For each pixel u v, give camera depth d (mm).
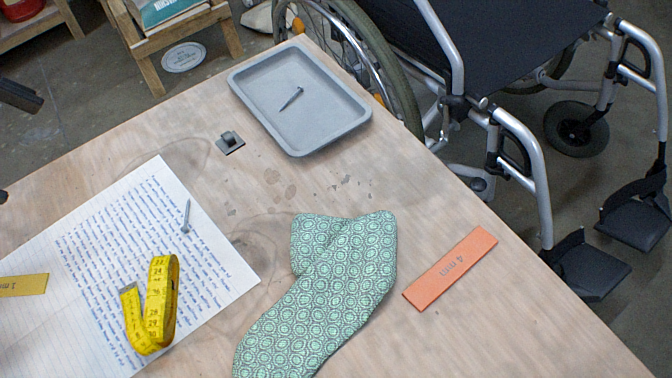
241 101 617
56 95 1944
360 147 555
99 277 492
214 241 503
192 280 480
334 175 537
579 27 1096
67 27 2231
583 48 1790
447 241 478
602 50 1776
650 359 1137
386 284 438
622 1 1940
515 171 1008
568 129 1444
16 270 506
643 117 1574
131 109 1837
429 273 457
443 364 412
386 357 421
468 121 1633
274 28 1383
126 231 521
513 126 936
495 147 1023
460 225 486
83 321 465
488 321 429
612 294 1246
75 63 2053
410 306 445
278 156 559
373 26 1048
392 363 417
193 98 630
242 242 500
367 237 456
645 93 1634
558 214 1401
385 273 439
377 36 1044
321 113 586
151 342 419
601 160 1492
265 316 442
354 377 414
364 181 528
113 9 1606
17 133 1841
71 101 1909
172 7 1703
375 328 436
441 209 499
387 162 539
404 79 1064
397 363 417
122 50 2062
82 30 2197
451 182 516
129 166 575
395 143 553
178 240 508
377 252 447
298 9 2085
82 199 554
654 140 1515
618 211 1281
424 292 447
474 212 493
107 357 442
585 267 1183
